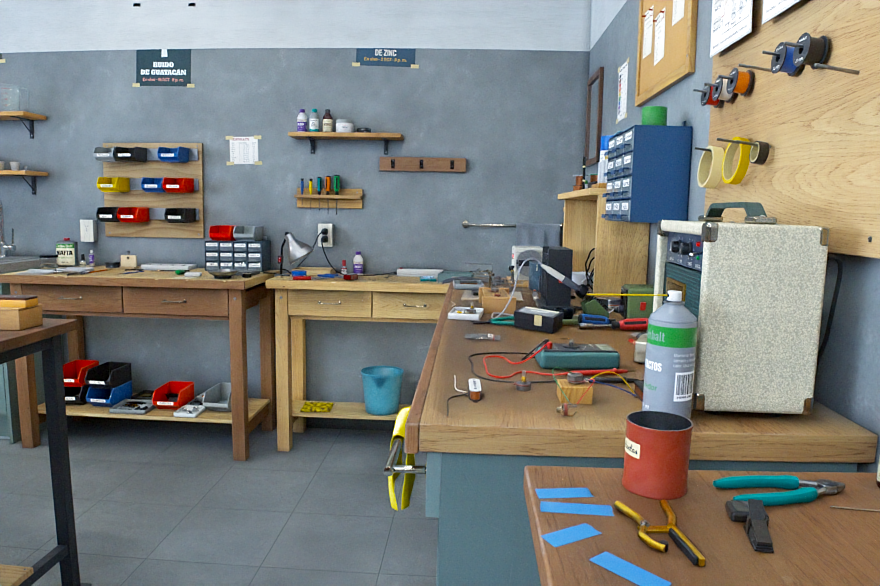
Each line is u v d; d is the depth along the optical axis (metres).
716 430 0.865
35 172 3.275
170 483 2.732
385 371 3.330
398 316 3.034
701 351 0.898
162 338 3.471
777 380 0.892
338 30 3.221
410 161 3.271
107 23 3.265
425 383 1.078
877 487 0.725
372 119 3.272
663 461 0.689
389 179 3.307
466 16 3.185
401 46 3.218
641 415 0.752
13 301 1.682
